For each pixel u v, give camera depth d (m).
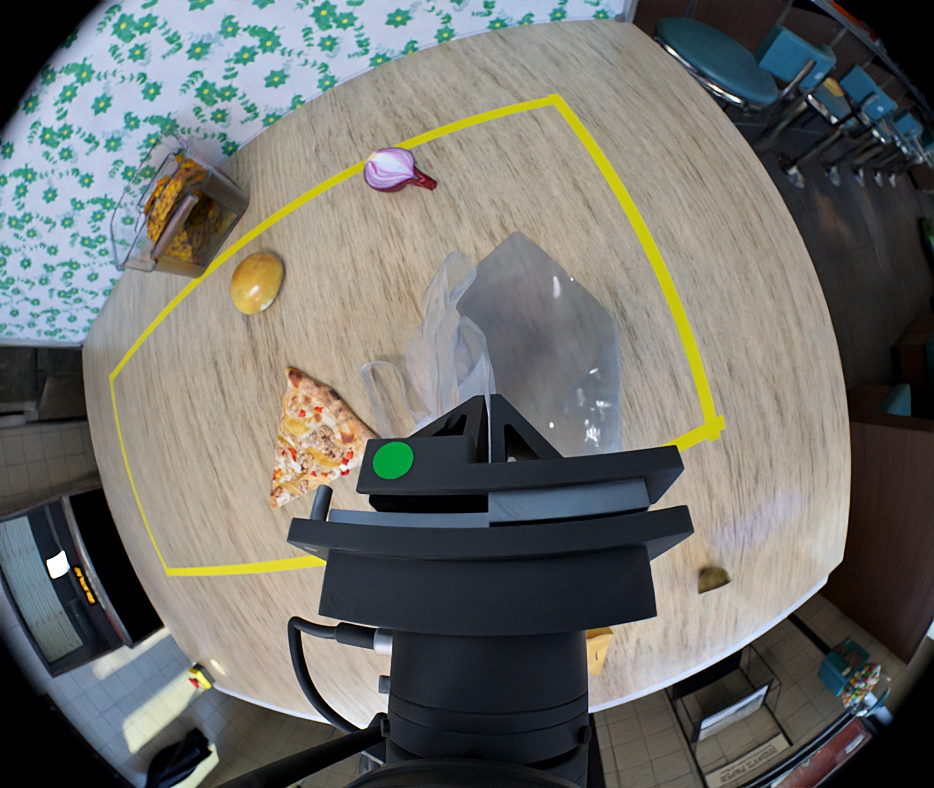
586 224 0.361
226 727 0.801
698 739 0.522
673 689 0.830
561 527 0.066
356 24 0.277
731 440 0.342
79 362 0.678
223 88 0.273
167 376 0.455
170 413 0.456
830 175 0.858
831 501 0.309
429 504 0.085
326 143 0.404
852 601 0.516
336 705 0.433
